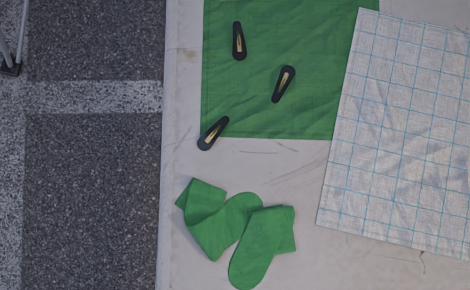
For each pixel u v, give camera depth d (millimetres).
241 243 984
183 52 1048
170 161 1011
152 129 1784
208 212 983
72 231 1723
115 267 1706
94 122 1785
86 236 1721
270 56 1048
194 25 1057
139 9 1855
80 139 1774
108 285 1696
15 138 1771
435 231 996
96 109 1792
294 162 1015
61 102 1794
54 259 1707
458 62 1053
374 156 1018
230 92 1034
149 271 1706
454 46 1058
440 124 1031
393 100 1037
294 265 982
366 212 1000
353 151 1019
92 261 1708
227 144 1018
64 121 1783
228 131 1021
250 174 1009
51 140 1772
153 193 1748
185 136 1019
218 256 970
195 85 1037
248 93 1035
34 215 1729
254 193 1002
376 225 996
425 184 1011
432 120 1032
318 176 1011
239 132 1021
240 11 1063
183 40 1052
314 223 996
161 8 1857
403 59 1052
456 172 1016
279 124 1026
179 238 987
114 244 1718
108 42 1833
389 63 1050
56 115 1786
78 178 1752
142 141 1777
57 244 1715
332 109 1032
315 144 1021
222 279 976
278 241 980
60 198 1740
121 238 1722
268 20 1061
